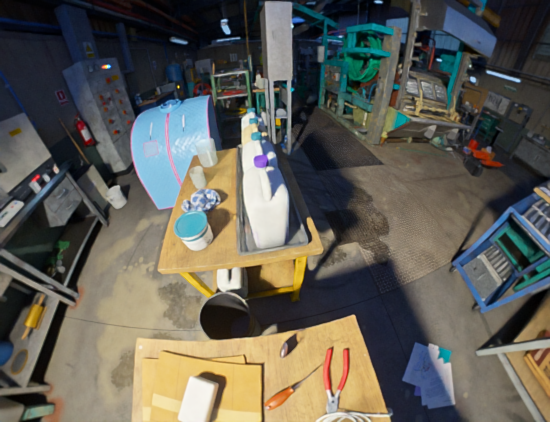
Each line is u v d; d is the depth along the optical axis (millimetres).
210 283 1229
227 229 679
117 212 1784
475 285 868
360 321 992
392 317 976
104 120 1778
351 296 1131
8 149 525
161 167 1492
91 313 897
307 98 4671
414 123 2162
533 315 508
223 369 296
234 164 1020
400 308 1013
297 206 761
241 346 349
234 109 2883
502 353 453
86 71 1259
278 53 1588
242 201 789
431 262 1242
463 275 957
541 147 2066
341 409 226
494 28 2343
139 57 2817
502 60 2613
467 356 624
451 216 1599
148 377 254
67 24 856
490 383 440
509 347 421
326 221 1651
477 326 747
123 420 425
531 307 661
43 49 763
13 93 598
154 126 1401
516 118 2787
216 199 795
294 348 345
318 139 2966
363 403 229
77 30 994
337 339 354
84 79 1285
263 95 3075
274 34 1432
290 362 320
